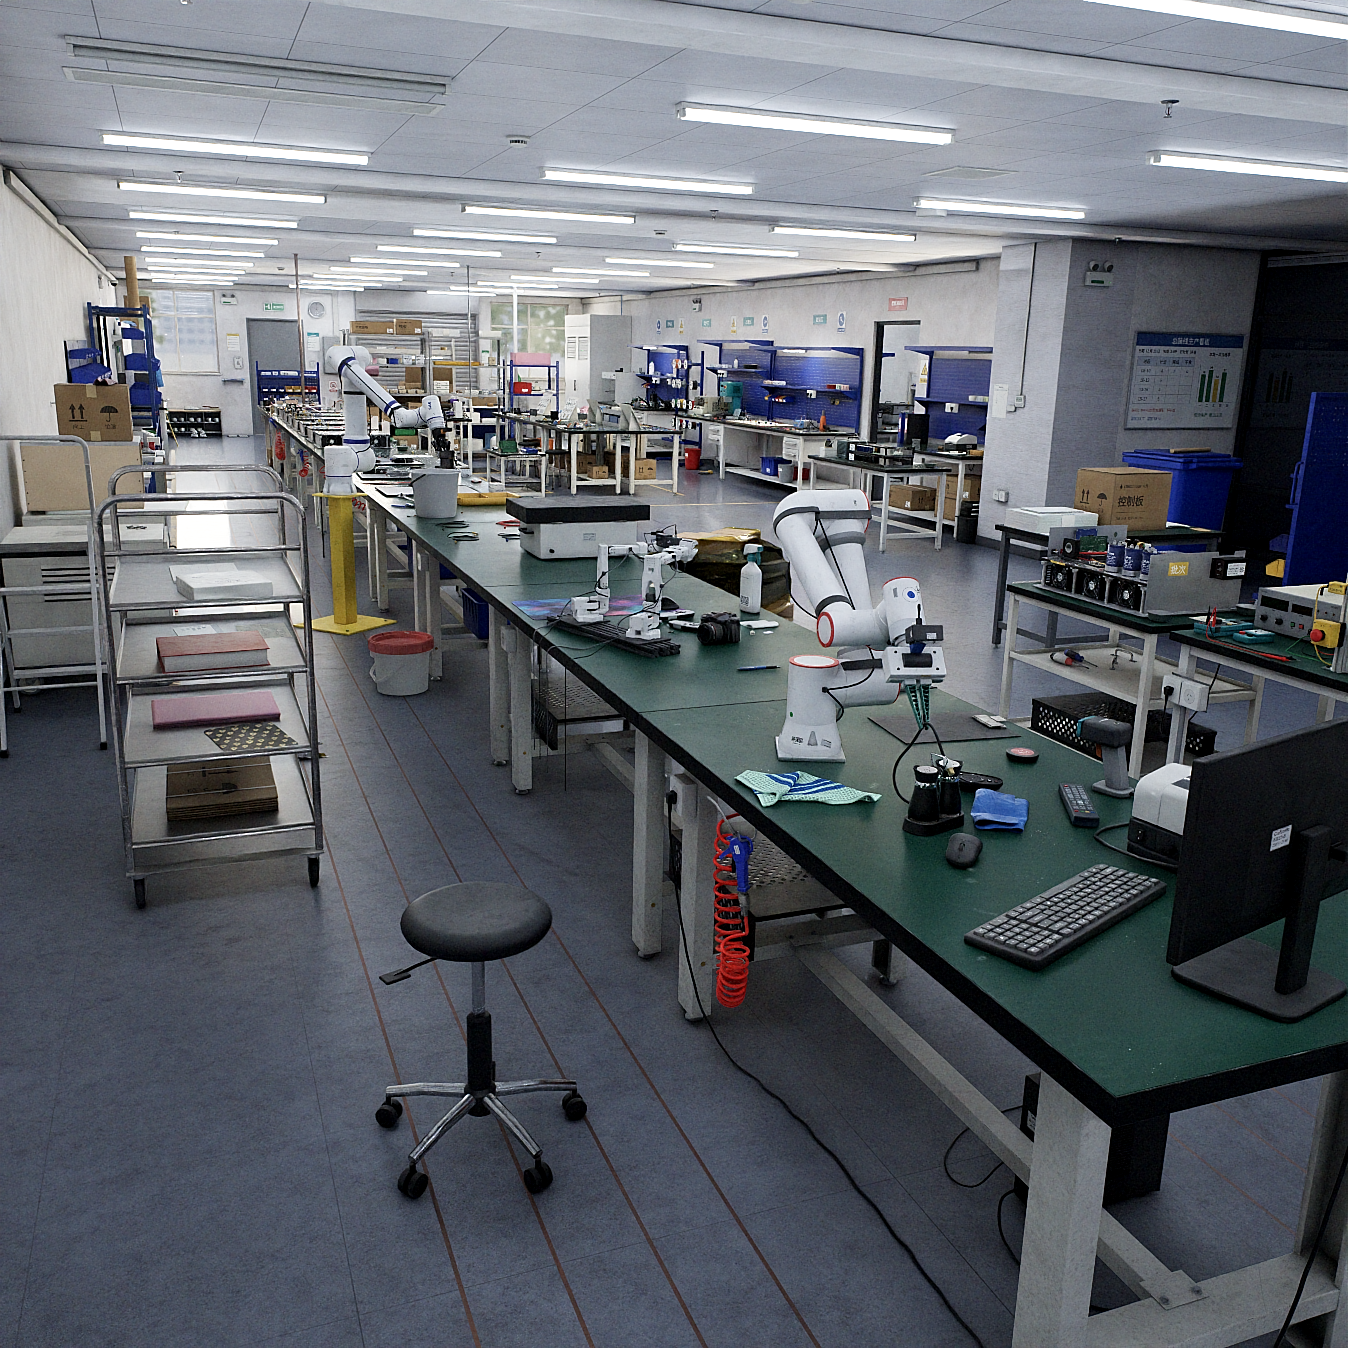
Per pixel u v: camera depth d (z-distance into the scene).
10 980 3.368
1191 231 9.389
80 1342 2.169
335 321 22.855
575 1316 2.248
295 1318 2.230
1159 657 5.159
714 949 3.208
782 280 16.389
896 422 17.276
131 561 4.337
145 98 5.198
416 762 5.193
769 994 3.386
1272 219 8.533
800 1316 2.261
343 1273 2.339
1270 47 3.912
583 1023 3.218
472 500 7.222
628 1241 2.439
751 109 5.058
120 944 3.580
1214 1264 2.421
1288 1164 2.729
